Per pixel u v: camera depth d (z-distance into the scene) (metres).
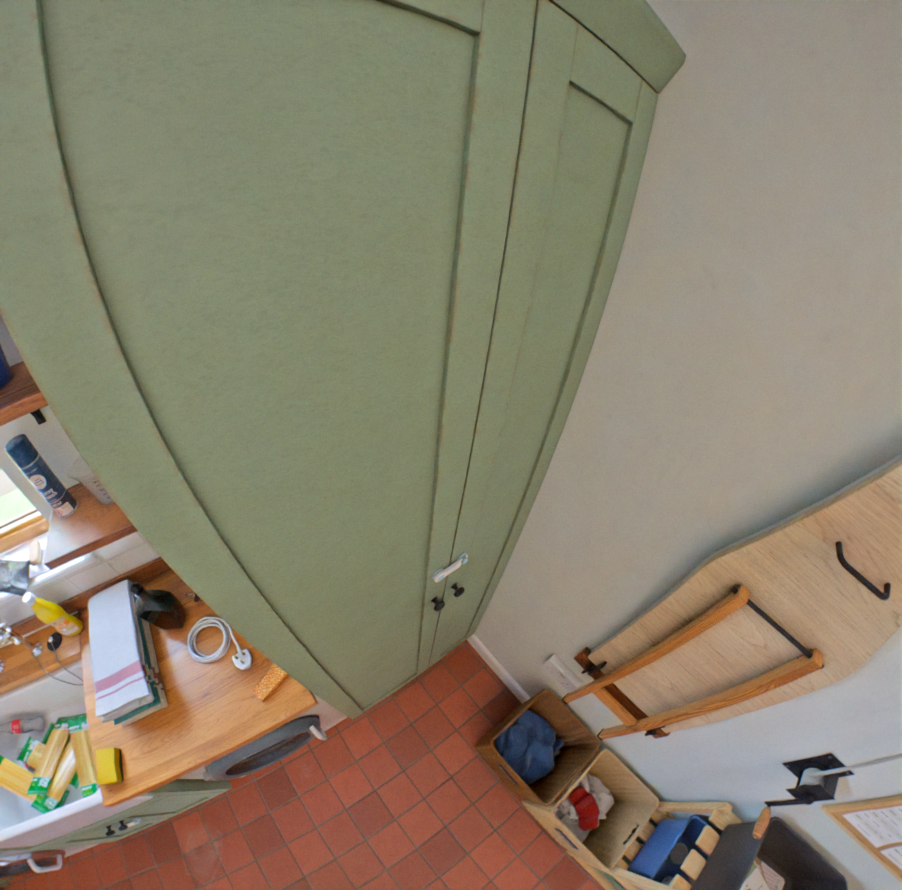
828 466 0.328
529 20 0.180
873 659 0.282
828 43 0.128
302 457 0.338
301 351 0.274
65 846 0.417
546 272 0.411
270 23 0.115
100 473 0.199
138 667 0.614
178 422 0.233
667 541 0.606
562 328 0.513
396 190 0.238
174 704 0.643
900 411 0.230
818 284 0.276
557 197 0.343
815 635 0.337
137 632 0.698
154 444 0.221
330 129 0.181
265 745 0.791
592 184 0.363
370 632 0.738
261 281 0.219
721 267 0.373
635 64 0.259
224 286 0.204
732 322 0.391
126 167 0.122
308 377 0.292
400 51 0.165
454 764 1.226
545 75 0.225
